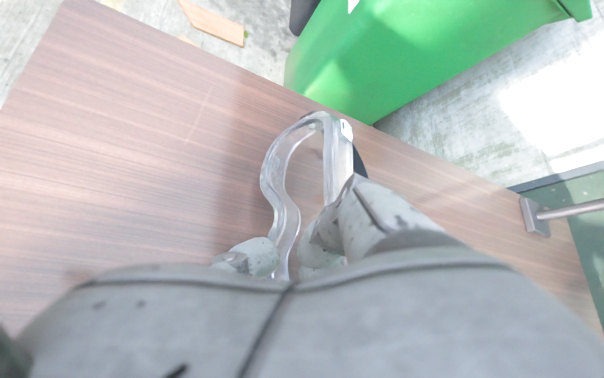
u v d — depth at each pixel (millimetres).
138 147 211
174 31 1152
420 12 787
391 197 65
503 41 851
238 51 1288
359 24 850
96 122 202
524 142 936
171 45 253
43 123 186
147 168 210
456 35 844
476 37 845
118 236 188
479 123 1085
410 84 1045
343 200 82
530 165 905
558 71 902
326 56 990
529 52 991
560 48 912
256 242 143
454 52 900
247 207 240
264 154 266
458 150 1133
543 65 943
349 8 909
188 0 1237
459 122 1160
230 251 141
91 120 201
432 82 1027
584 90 833
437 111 1268
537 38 980
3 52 835
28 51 868
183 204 215
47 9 934
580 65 856
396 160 365
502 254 423
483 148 1049
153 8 1136
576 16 746
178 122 233
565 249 545
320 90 1113
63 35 210
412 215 50
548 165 864
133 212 196
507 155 971
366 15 823
